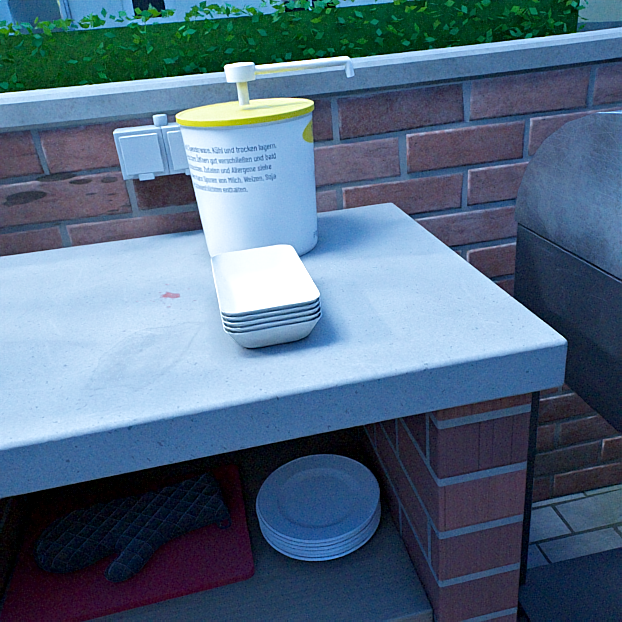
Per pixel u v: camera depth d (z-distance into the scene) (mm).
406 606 864
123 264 988
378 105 1111
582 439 1548
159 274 934
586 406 1505
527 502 1181
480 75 1123
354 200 1174
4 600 939
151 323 778
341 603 878
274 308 658
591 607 1217
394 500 984
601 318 796
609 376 800
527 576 1292
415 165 1169
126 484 1150
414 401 644
